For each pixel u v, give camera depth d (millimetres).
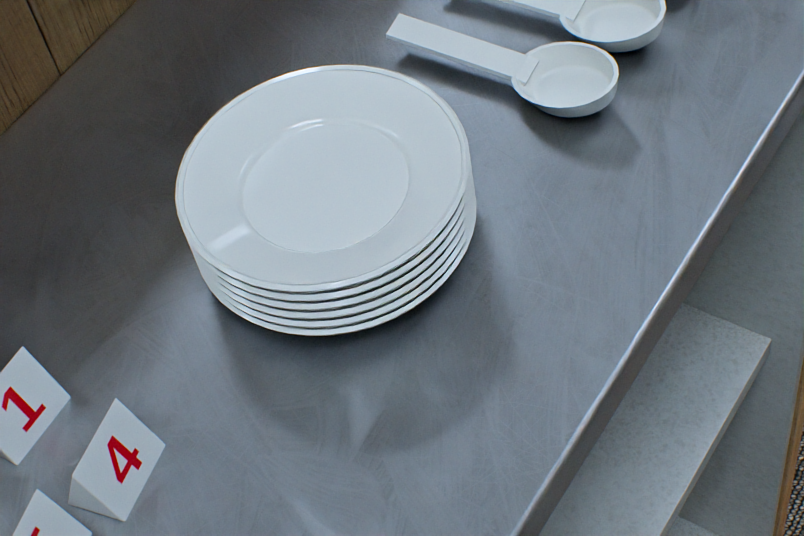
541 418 652
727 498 1370
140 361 706
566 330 680
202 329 712
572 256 707
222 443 669
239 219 693
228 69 828
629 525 1048
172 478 661
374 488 642
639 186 729
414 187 690
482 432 652
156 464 667
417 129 709
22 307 738
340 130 726
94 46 858
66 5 831
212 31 851
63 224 771
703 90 764
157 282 736
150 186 779
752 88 760
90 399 696
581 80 771
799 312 1084
